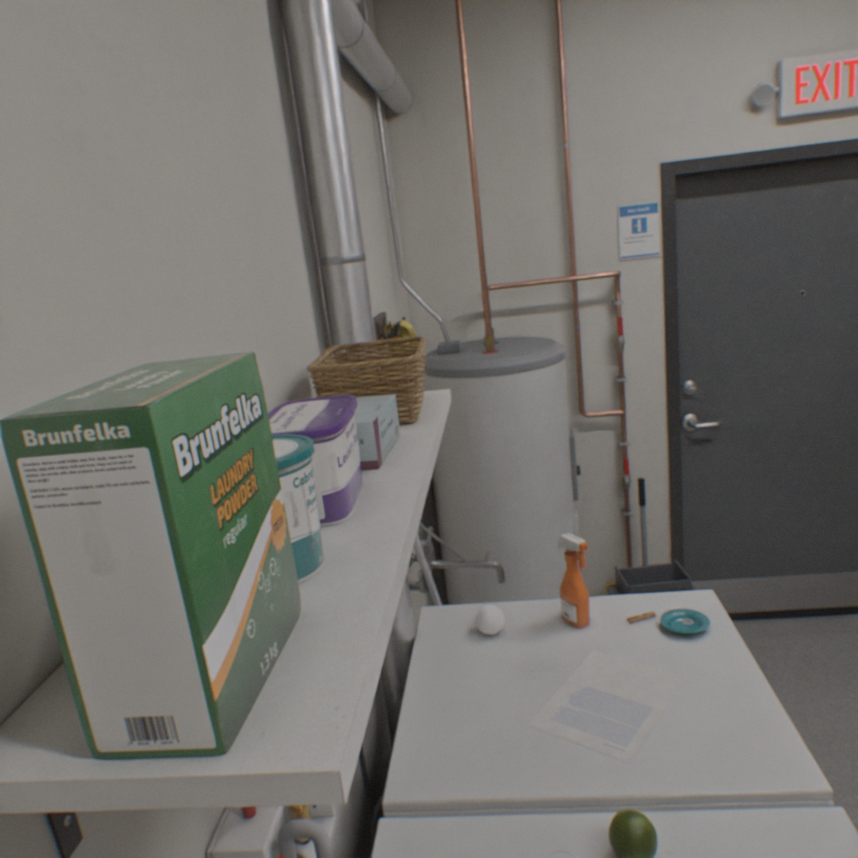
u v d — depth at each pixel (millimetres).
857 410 3157
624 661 1588
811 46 2683
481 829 1189
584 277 2862
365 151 2325
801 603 3424
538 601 1882
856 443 3197
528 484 2589
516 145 2863
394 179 2937
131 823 695
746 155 2791
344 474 840
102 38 765
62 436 418
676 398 3071
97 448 417
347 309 1533
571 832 1162
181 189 928
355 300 1533
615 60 2751
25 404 595
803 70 2660
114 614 447
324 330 1601
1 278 579
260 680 535
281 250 1334
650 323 3007
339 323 1544
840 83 2663
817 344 3095
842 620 3382
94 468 421
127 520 428
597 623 1749
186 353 902
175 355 872
